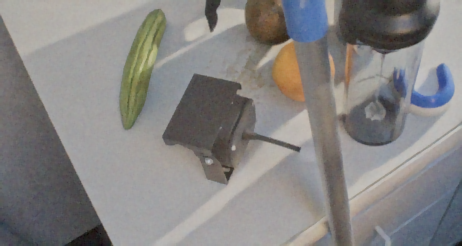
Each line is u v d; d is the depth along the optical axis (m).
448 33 0.661
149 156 0.621
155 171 0.608
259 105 0.640
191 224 0.565
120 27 0.750
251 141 0.613
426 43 0.657
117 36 0.741
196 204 0.577
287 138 0.608
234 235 0.551
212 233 0.556
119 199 0.594
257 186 0.579
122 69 0.704
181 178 0.598
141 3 0.772
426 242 1.024
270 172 0.587
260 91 0.651
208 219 0.565
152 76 0.690
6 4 0.819
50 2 0.805
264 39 0.644
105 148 0.636
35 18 0.789
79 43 0.744
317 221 0.550
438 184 0.759
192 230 0.561
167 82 0.680
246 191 0.578
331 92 0.388
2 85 0.969
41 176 1.203
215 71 0.679
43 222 1.327
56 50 0.743
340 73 0.650
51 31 0.767
